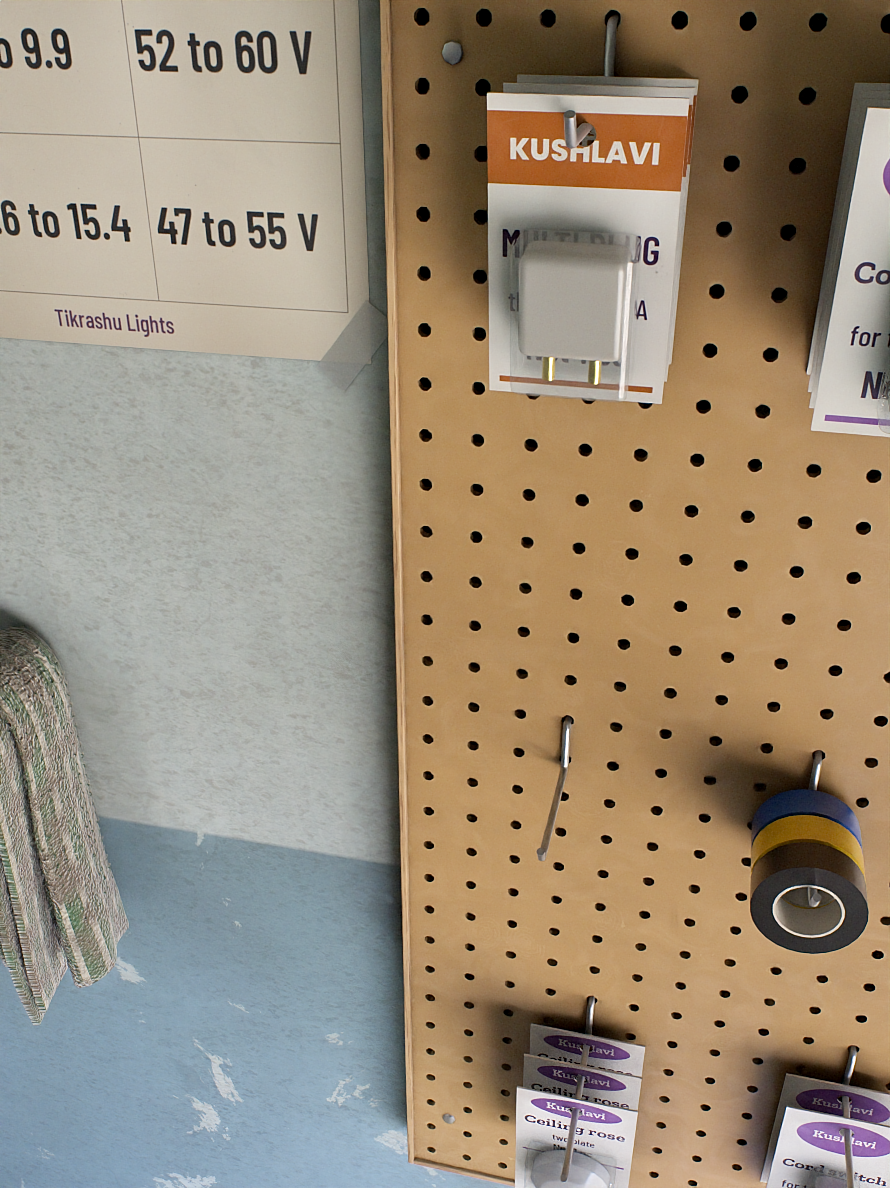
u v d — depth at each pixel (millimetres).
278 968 803
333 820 724
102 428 626
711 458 526
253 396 595
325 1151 893
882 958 641
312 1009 816
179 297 576
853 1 429
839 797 598
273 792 725
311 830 733
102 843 753
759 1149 739
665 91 424
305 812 726
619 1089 696
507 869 676
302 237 547
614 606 575
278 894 768
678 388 515
